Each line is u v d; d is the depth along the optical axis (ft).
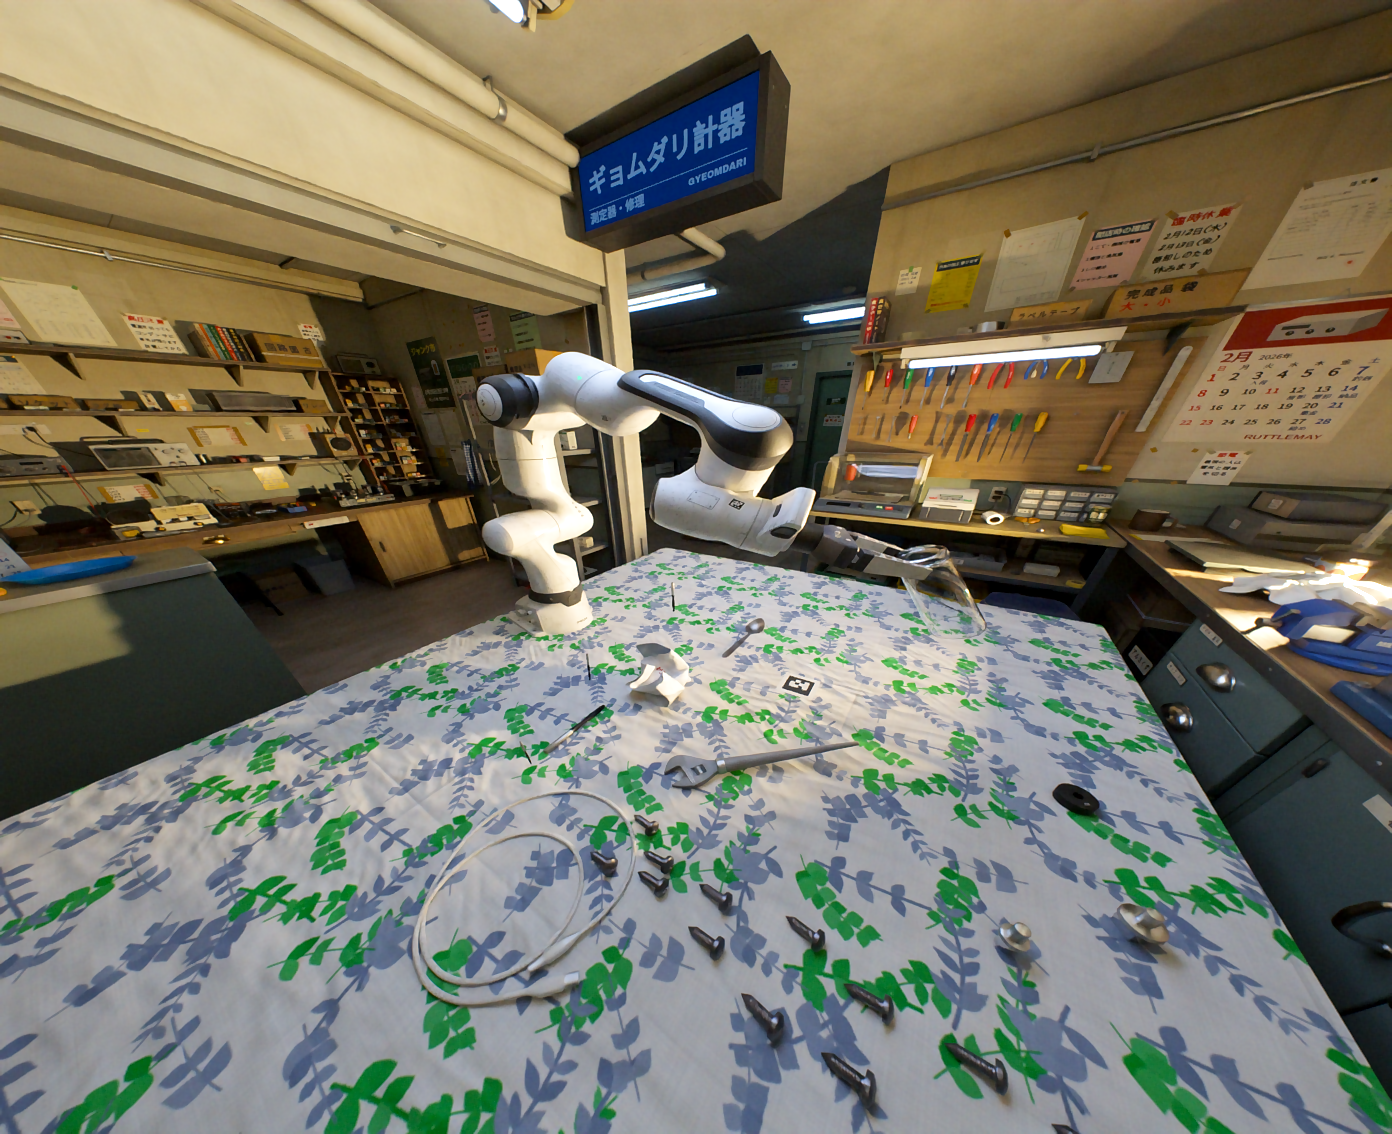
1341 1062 1.000
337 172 3.139
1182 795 1.709
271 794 1.778
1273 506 4.110
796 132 4.266
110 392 6.466
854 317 11.949
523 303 5.426
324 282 8.004
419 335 8.215
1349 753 1.681
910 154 4.647
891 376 5.646
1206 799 1.690
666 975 1.176
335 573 8.629
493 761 1.935
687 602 3.620
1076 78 3.639
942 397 5.535
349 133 3.131
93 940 1.277
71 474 5.797
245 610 8.066
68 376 6.133
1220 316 3.773
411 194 3.536
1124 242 4.185
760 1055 1.025
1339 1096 0.950
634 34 3.166
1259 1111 0.931
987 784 1.774
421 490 9.360
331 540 9.395
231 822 1.654
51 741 3.154
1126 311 4.033
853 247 7.119
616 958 1.215
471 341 7.481
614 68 3.466
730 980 1.163
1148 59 3.457
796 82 3.637
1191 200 3.871
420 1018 1.098
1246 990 1.127
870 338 5.286
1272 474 4.378
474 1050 1.040
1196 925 1.273
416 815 1.672
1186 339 4.220
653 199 4.108
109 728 3.376
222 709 3.925
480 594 8.664
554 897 1.374
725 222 6.162
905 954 1.214
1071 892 1.366
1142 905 1.327
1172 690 2.942
